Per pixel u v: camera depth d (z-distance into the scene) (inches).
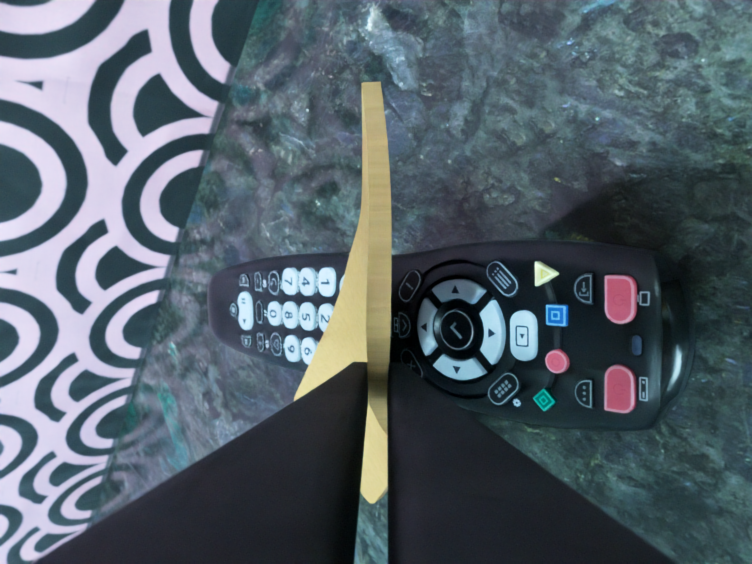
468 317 6.42
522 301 5.93
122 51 9.86
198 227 13.06
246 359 11.92
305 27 9.83
